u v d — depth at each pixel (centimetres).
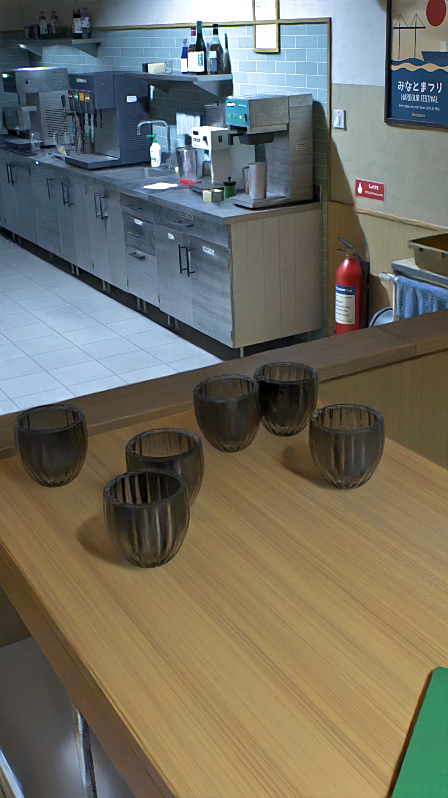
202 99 587.5
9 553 95.8
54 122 773.7
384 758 67.3
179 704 73.5
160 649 80.1
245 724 71.1
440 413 156.3
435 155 415.9
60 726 108.7
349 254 466.5
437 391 154.2
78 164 655.0
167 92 625.8
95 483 109.5
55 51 787.5
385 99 433.9
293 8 482.9
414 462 111.0
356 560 91.7
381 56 432.2
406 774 64.2
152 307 625.2
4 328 595.9
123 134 645.5
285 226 492.5
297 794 64.5
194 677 76.5
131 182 587.0
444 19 392.0
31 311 628.8
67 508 104.1
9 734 107.8
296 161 487.8
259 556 93.2
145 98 645.3
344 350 144.4
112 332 578.4
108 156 665.2
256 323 502.9
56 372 516.0
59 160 697.3
